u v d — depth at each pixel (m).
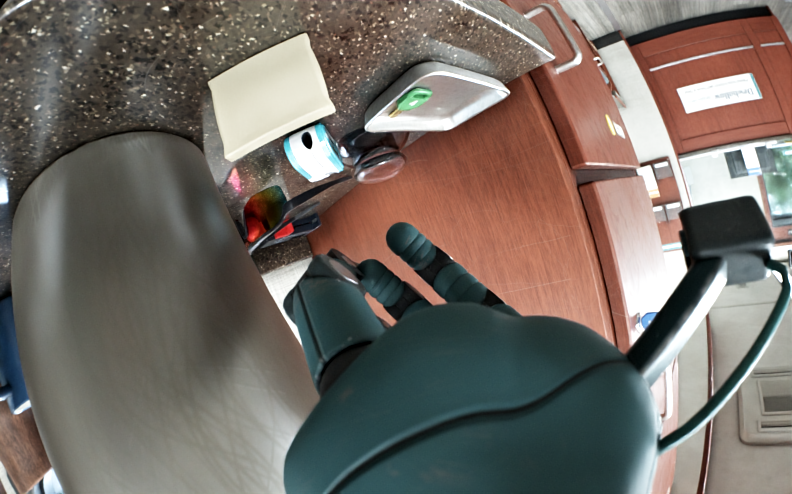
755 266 0.051
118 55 0.053
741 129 1.098
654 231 0.551
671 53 1.170
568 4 0.995
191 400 0.120
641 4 0.903
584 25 1.210
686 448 0.921
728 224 0.053
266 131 0.120
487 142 0.303
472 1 0.124
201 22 0.069
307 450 0.056
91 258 0.090
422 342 0.056
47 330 0.075
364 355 0.062
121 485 0.088
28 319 0.070
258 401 0.151
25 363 0.071
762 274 0.052
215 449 0.123
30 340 0.071
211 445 0.122
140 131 0.108
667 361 0.062
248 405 0.145
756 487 0.661
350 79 0.174
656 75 1.338
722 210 0.055
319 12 0.098
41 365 0.073
